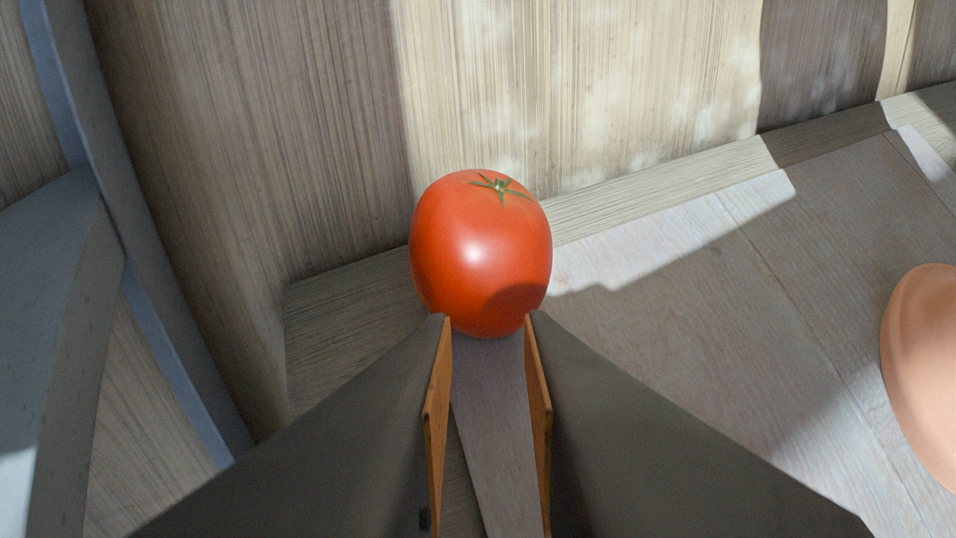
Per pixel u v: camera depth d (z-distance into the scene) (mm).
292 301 284
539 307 267
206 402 266
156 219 247
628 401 83
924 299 222
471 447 223
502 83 281
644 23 290
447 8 250
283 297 287
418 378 96
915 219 290
